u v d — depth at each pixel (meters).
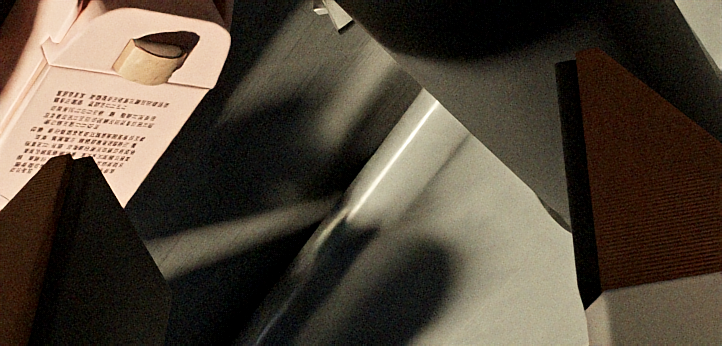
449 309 0.432
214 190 0.347
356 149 0.359
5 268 0.122
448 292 0.423
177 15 0.260
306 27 0.312
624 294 0.094
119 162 0.287
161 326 0.141
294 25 0.310
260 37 0.308
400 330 0.429
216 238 0.365
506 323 0.458
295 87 0.328
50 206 0.127
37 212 0.127
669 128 0.111
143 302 0.138
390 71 0.339
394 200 0.359
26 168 0.276
